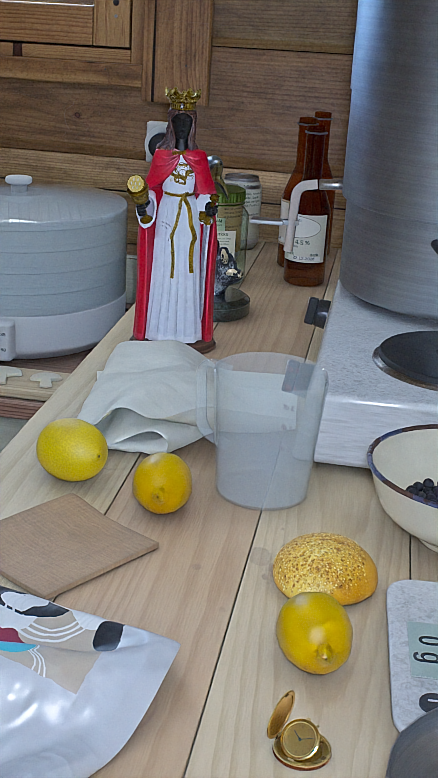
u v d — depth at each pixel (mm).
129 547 790
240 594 748
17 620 664
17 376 1455
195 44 1688
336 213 1762
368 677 665
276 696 642
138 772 573
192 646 686
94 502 867
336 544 750
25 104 1789
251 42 1693
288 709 606
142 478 829
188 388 1025
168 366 1074
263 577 771
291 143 1735
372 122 1091
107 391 1019
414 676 637
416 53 1027
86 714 590
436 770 526
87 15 1719
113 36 1724
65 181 1823
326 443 932
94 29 1725
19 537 792
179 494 828
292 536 832
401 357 988
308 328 1345
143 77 1720
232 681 653
